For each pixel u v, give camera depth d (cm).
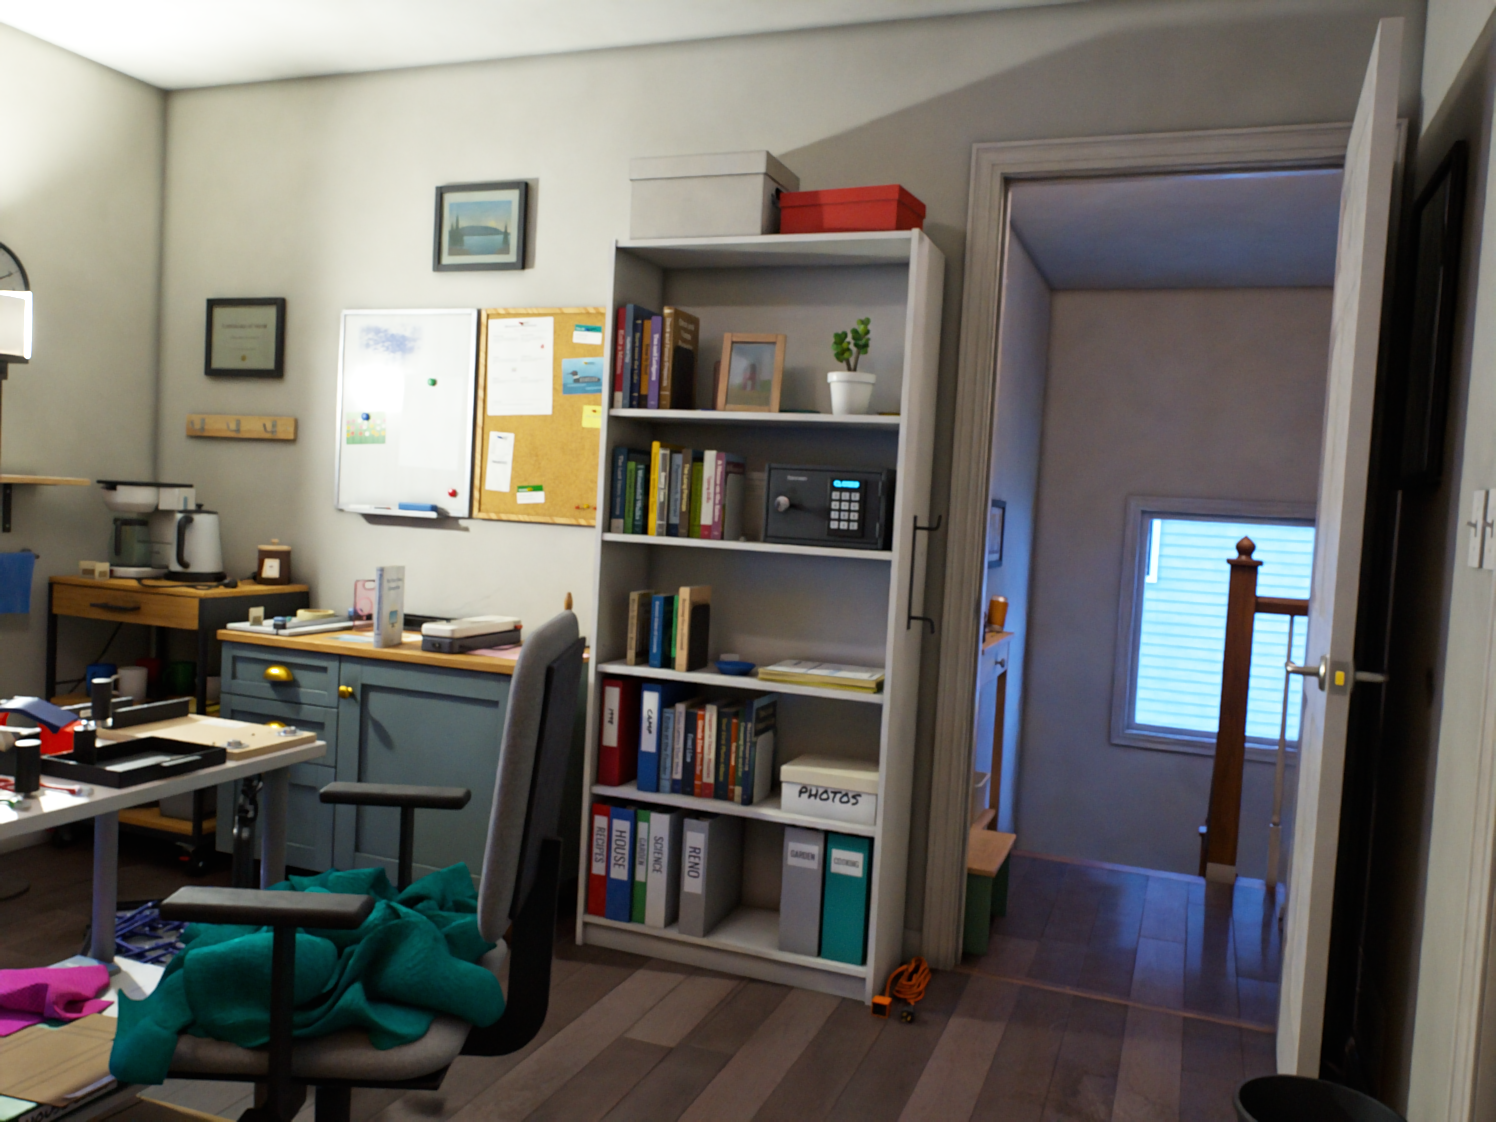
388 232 361.3
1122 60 283.5
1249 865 621.6
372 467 364.5
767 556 317.4
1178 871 634.4
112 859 226.9
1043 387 646.8
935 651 304.0
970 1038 265.6
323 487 372.9
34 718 190.8
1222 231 500.5
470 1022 158.0
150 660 384.1
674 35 321.1
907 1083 243.1
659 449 299.2
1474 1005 154.1
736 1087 237.6
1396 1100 205.2
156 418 397.0
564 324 338.9
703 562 324.1
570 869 325.4
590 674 304.6
